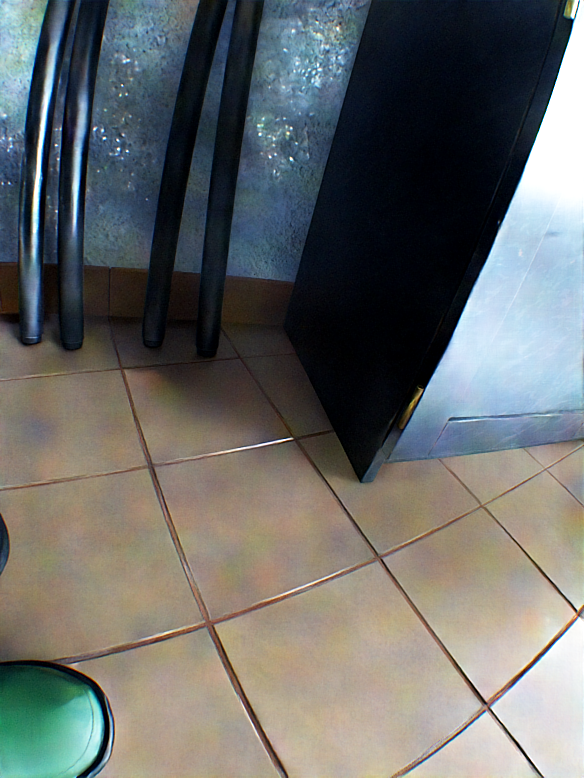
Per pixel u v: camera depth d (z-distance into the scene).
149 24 0.460
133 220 0.634
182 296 0.734
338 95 0.595
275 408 0.614
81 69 0.418
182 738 0.241
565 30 0.223
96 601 0.318
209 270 0.603
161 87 0.522
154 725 0.244
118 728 0.234
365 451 0.515
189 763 0.225
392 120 0.463
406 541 0.459
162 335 0.657
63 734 0.186
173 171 0.531
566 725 0.275
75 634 0.287
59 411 0.496
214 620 0.336
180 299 0.736
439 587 0.411
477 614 0.387
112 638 0.295
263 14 0.490
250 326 0.799
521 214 0.314
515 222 0.317
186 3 0.454
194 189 0.633
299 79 0.566
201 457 0.501
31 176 0.469
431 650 0.346
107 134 0.541
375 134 0.502
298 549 0.421
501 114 0.301
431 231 0.402
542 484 0.598
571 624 0.385
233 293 0.758
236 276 0.747
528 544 0.485
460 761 0.250
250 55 0.473
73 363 0.581
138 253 0.671
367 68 0.516
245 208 0.676
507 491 0.571
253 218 0.691
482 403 0.470
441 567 0.435
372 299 0.511
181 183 0.545
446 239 0.381
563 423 0.561
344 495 0.500
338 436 0.586
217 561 0.387
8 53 0.418
